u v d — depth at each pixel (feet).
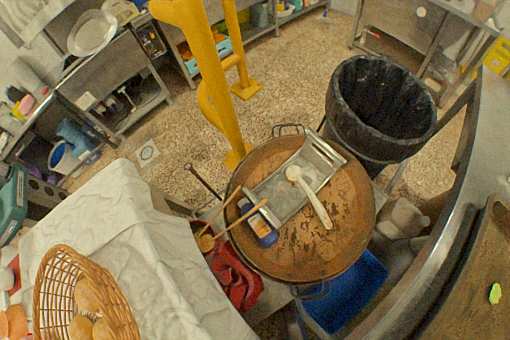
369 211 1.707
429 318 0.398
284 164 2.273
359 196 1.912
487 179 0.598
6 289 0.876
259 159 2.456
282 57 5.830
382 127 2.910
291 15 6.167
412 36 3.250
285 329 1.765
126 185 1.324
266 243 1.805
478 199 0.583
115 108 5.092
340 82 2.372
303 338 0.928
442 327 0.346
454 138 3.005
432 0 2.134
